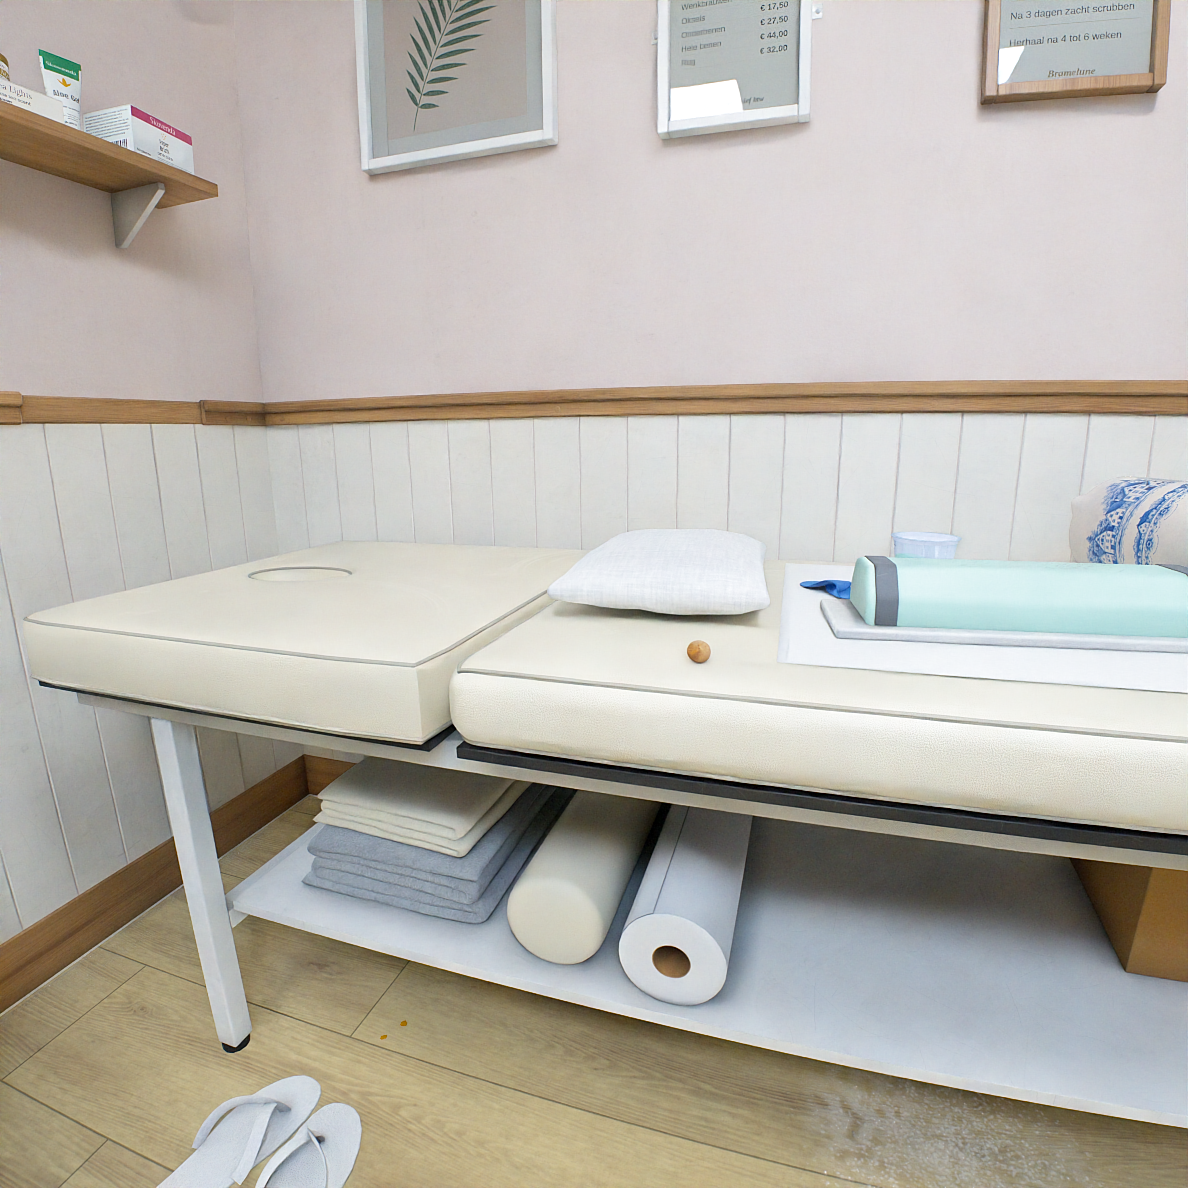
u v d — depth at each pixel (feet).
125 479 3.762
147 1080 2.873
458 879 2.823
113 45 3.432
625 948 2.420
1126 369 3.165
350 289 4.344
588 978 2.547
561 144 3.743
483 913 2.825
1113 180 3.006
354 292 4.340
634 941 2.403
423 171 4.021
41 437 3.291
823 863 3.237
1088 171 3.030
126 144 3.220
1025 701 1.636
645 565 2.400
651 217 3.688
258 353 4.669
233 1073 2.935
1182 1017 2.237
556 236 3.869
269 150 4.302
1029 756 1.537
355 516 4.700
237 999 3.032
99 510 3.623
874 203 3.344
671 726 1.798
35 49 3.053
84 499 3.536
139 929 3.846
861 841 3.409
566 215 3.825
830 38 3.230
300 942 3.786
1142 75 2.803
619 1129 2.709
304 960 3.648
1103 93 2.910
